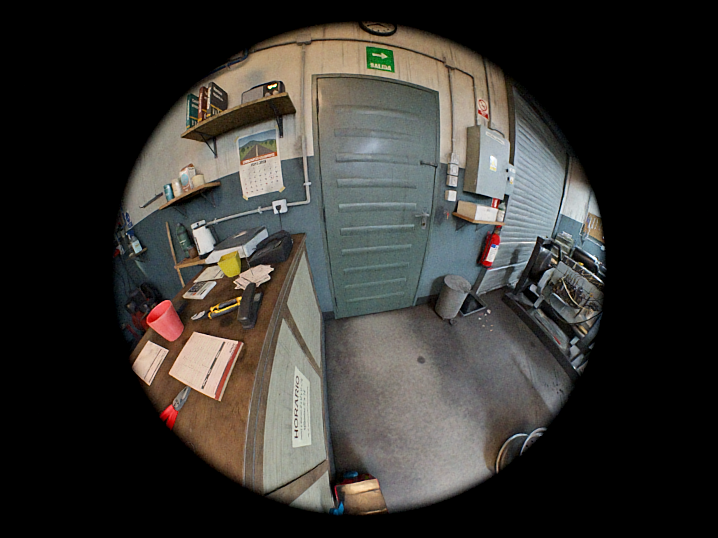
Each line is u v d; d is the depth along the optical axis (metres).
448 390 0.813
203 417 0.110
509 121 0.614
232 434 0.108
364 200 0.966
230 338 0.283
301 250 0.867
